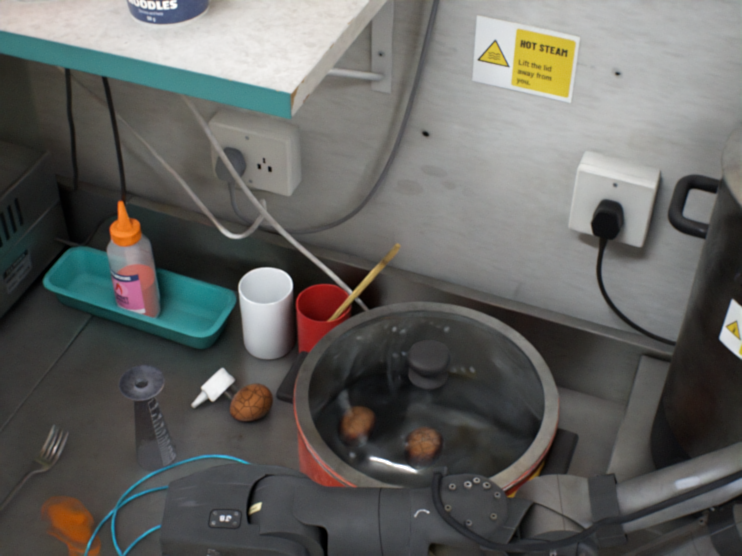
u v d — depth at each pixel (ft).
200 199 4.779
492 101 3.860
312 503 2.791
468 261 4.390
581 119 3.760
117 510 4.027
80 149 4.884
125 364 4.588
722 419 3.225
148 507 4.040
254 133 4.255
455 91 3.896
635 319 4.234
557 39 3.593
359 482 3.380
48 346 4.663
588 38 3.550
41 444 4.258
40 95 4.763
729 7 3.280
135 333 4.726
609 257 4.093
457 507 2.762
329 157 4.330
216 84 2.754
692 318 3.281
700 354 3.235
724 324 3.067
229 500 2.808
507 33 3.654
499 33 3.666
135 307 4.666
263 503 2.808
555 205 4.041
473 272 4.417
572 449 3.601
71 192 4.944
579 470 4.171
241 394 4.294
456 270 4.447
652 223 3.916
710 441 3.312
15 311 4.824
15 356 4.617
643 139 3.710
